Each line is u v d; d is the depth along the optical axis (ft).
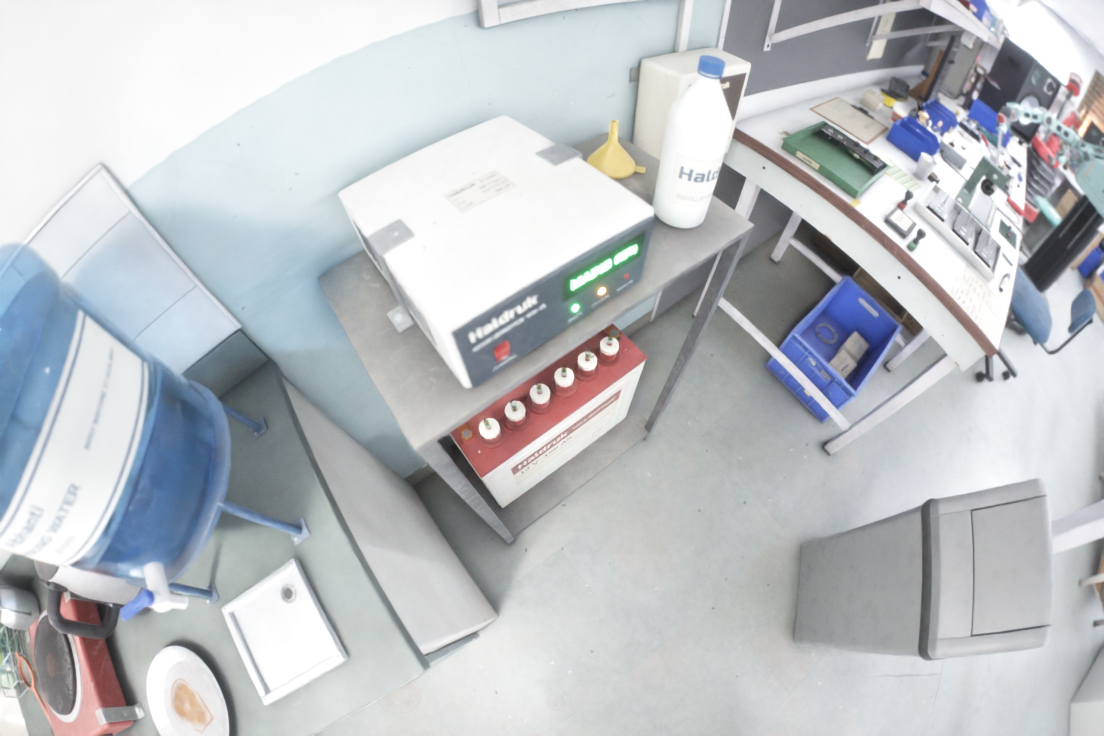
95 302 1.161
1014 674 2.541
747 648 3.581
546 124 2.092
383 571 1.890
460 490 2.098
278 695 1.307
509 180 1.487
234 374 1.981
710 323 5.304
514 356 1.523
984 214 2.505
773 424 4.630
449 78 1.563
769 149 2.841
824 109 3.250
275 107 1.211
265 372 2.055
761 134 2.938
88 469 0.694
